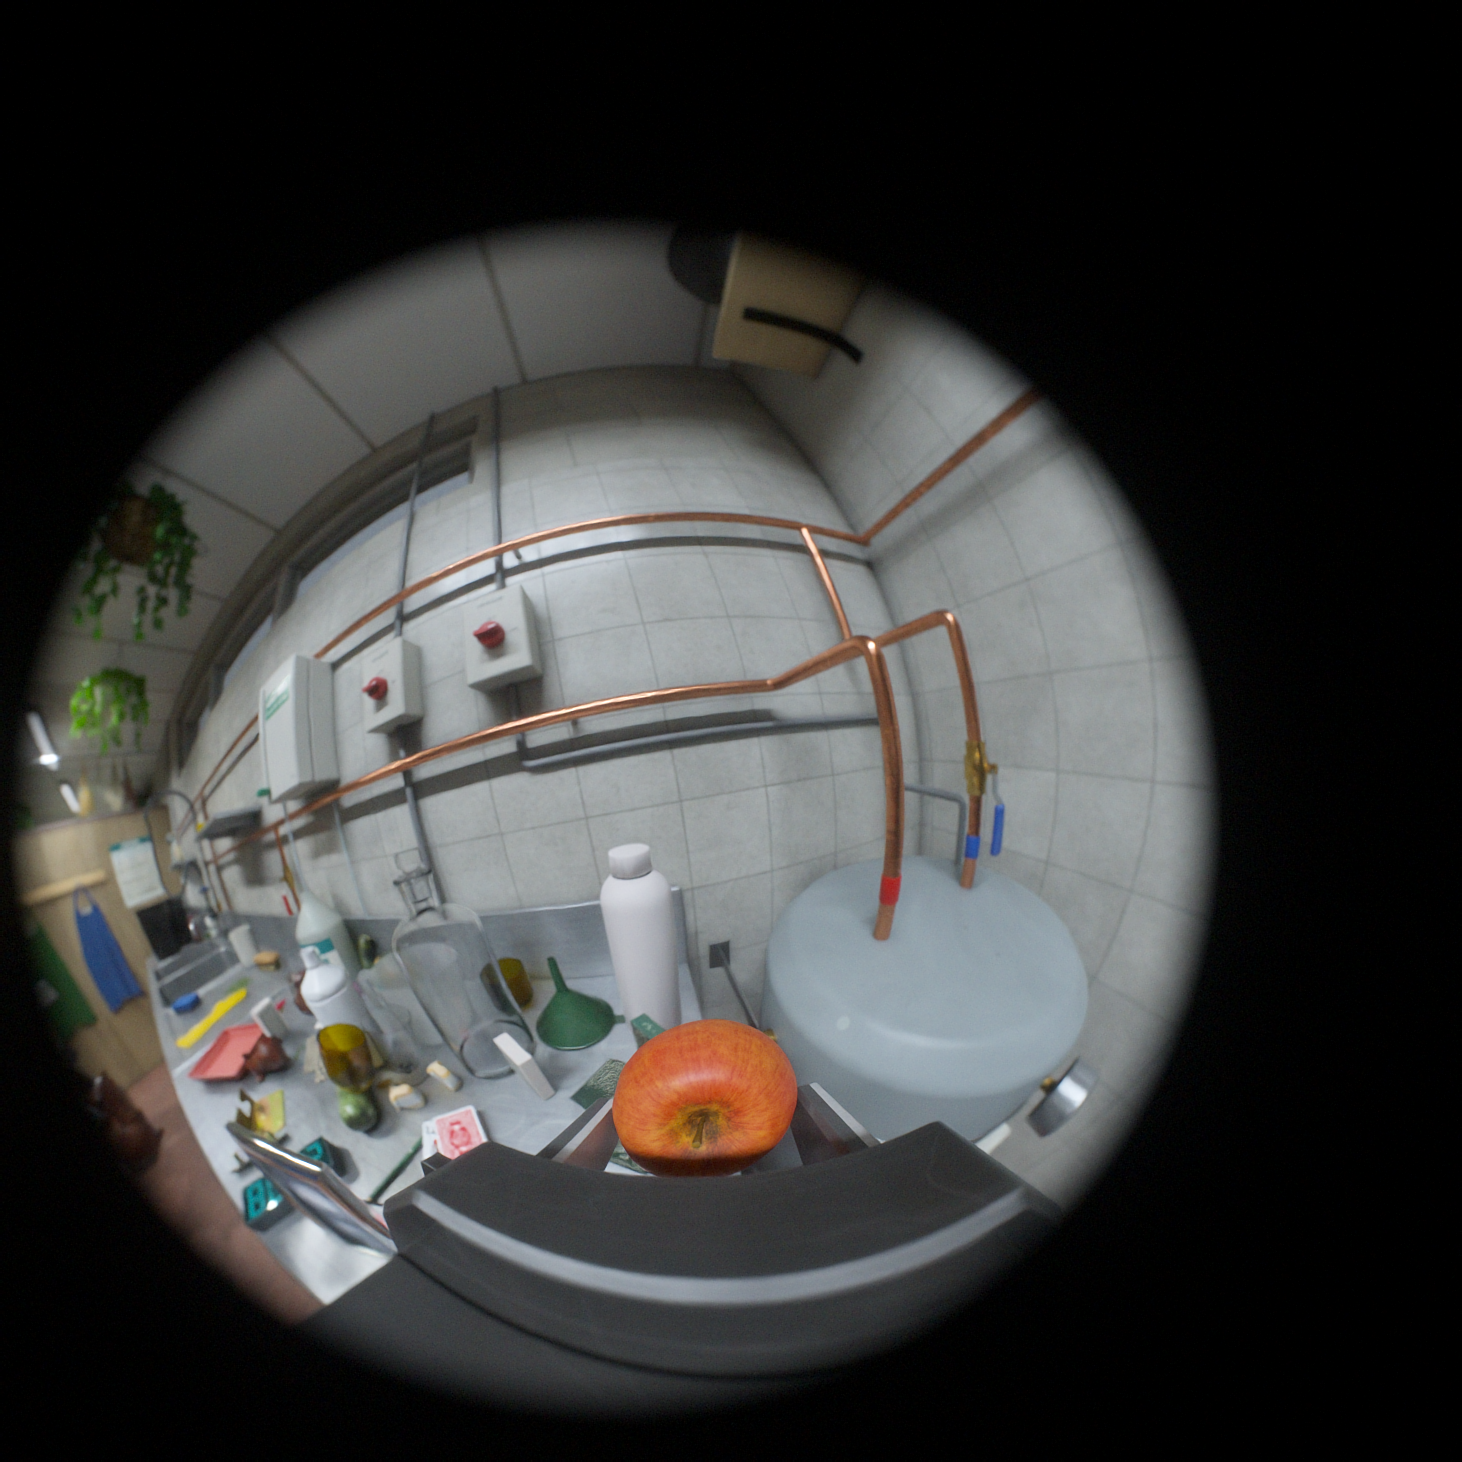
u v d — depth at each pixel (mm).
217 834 477
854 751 451
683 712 459
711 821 488
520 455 343
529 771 486
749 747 464
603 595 426
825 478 298
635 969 334
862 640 183
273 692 341
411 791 484
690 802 484
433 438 310
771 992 276
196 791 567
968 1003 98
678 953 523
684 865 503
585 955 531
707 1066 61
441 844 516
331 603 419
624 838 499
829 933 280
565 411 295
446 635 444
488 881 524
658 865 505
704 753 469
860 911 289
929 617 184
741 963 536
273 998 372
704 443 319
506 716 471
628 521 353
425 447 301
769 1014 278
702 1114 59
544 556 410
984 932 139
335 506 364
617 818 493
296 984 351
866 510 268
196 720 691
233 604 384
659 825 493
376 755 490
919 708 404
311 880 563
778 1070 59
